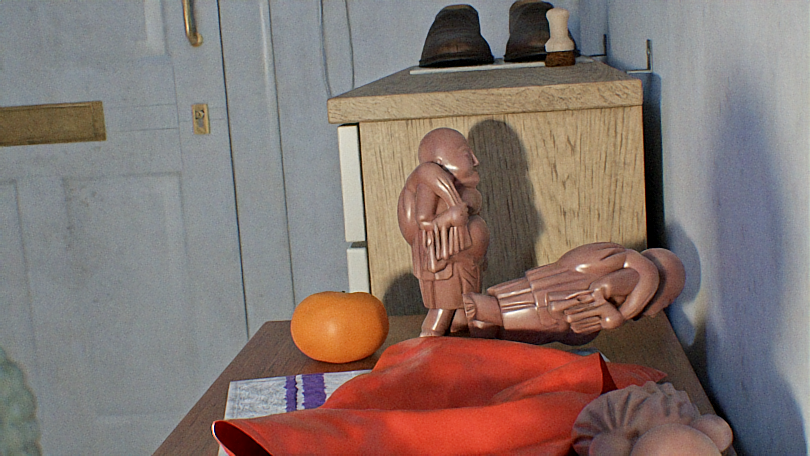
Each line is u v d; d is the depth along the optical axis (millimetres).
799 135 515
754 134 615
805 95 500
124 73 2384
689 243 885
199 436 690
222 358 2463
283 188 2373
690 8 818
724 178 714
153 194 2424
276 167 2363
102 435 2516
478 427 563
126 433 2510
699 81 794
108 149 2413
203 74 2370
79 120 2401
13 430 221
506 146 985
